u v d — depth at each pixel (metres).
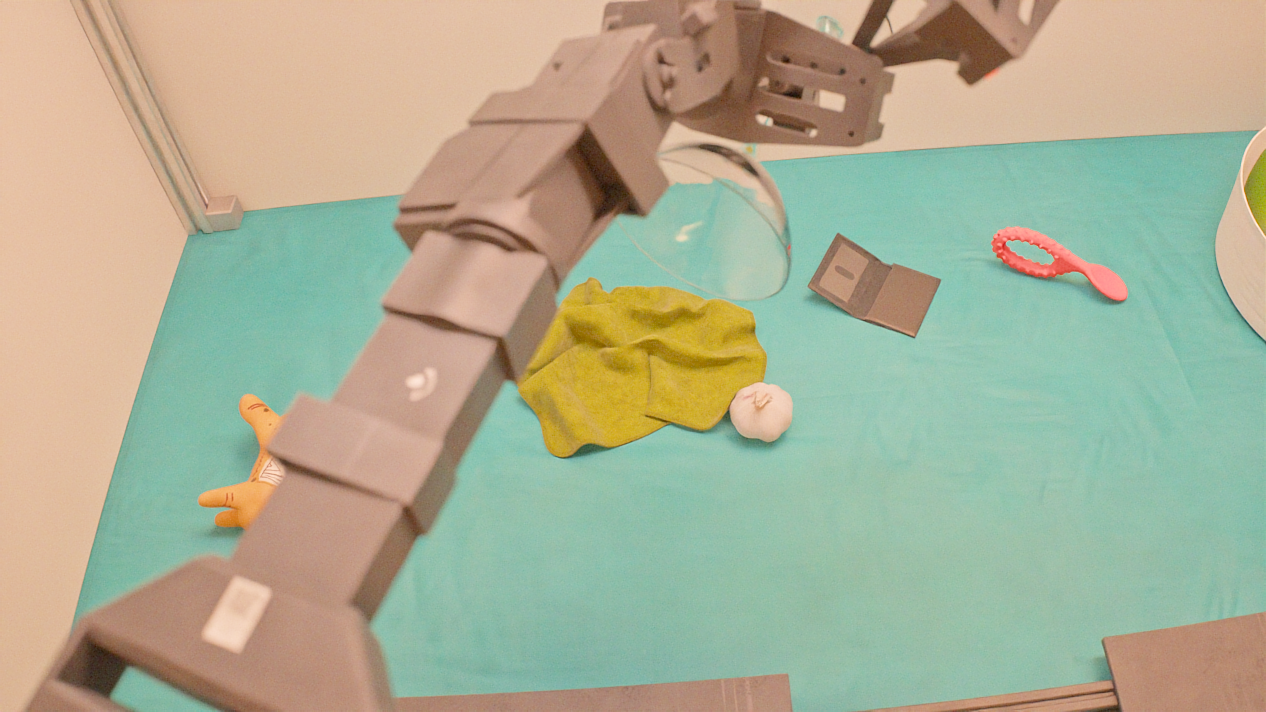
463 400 0.313
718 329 0.919
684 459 0.855
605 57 0.391
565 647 0.757
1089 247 0.970
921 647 0.733
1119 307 0.920
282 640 0.261
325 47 0.951
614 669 0.743
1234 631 0.685
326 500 0.293
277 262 1.046
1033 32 0.389
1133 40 0.974
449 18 0.935
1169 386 0.859
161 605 0.270
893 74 0.478
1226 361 0.870
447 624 0.775
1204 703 0.654
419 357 0.323
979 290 0.946
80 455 0.838
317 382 0.939
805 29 0.474
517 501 0.842
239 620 0.265
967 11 0.369
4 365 0.739
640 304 0.962
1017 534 0.784
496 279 0.337
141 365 0.962
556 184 0.363
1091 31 0.966
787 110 0.489
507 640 0.764
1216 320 0.900
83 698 0.251
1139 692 0.666
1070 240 0.978
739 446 0.859
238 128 1.016
